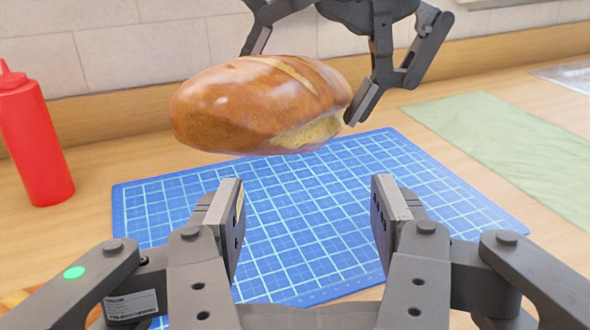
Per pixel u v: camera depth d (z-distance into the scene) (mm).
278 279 435
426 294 80
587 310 82
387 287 83
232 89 175
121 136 727
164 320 395
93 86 687
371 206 156
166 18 680
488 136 694
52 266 465
